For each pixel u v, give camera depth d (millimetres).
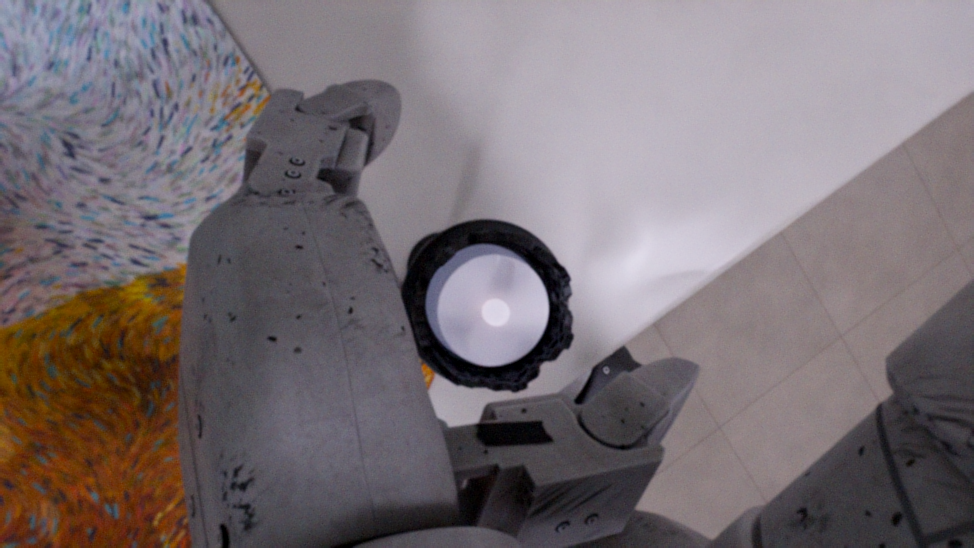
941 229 1430
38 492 327
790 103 377
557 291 226
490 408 162
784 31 372
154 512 337
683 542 334
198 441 135
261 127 175
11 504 325
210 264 136
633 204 367
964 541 78
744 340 1377
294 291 127
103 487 332
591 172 361
